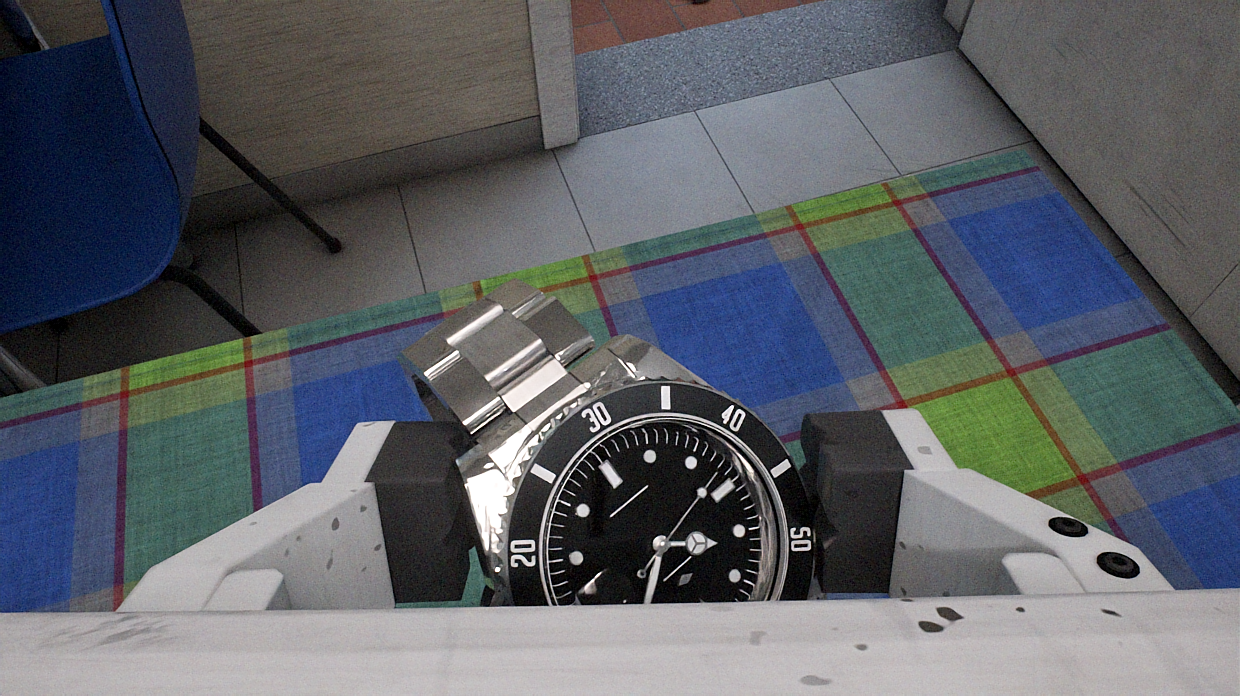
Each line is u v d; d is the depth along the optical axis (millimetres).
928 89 1716
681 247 522
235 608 75
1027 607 62
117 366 1350
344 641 60
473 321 109
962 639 59
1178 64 1267
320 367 475
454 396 101
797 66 1761
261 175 1274
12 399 464
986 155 1605
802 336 483
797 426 450
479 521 94
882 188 549
